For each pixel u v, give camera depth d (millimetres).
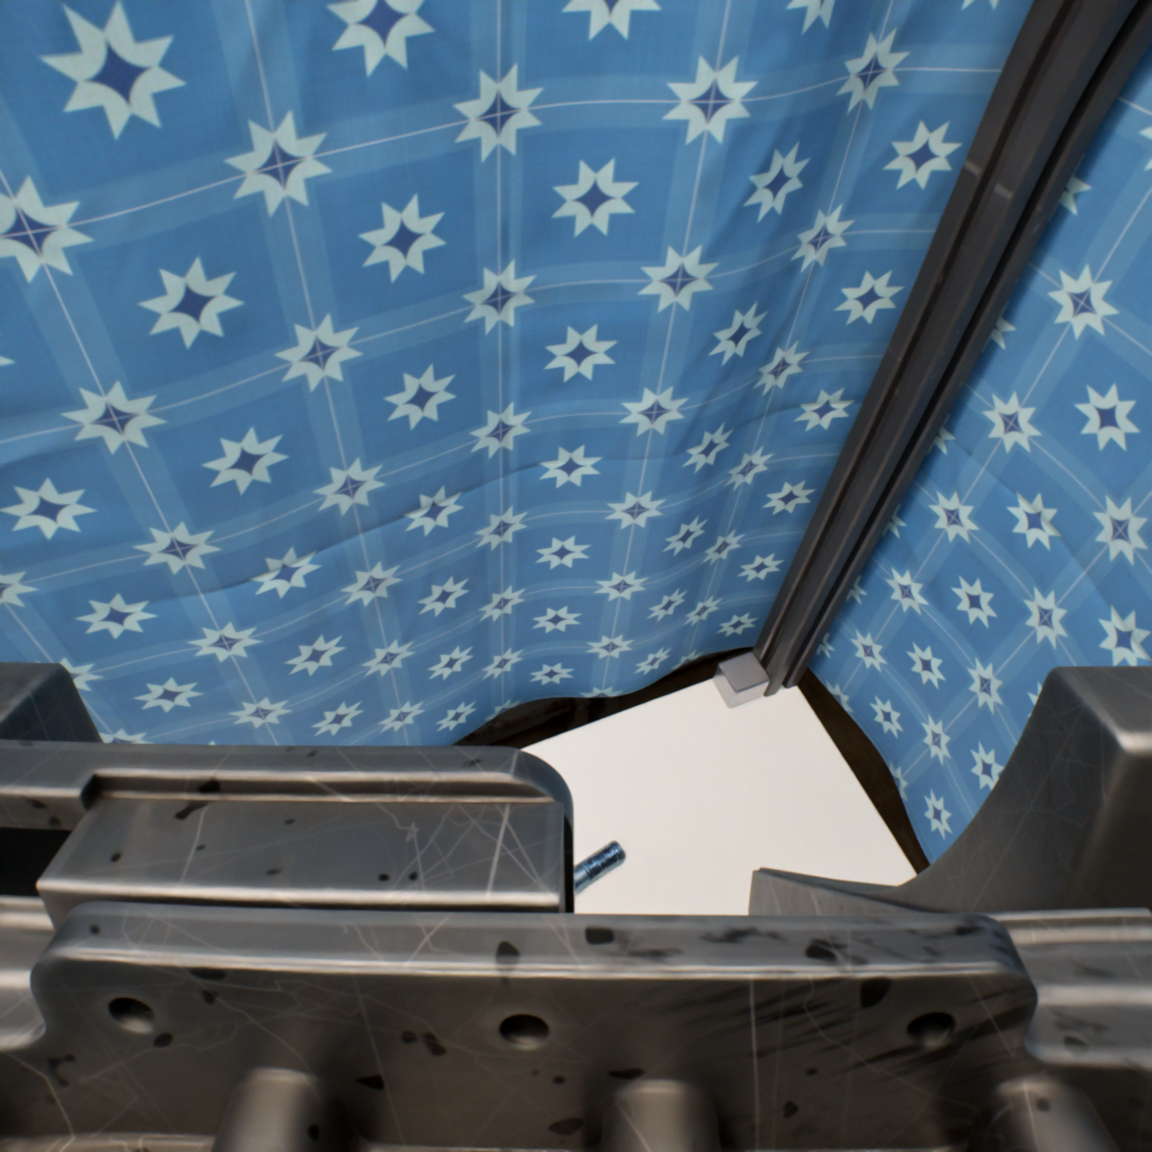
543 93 284
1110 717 59
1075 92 296
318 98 250
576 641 585
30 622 362
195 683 435
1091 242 349
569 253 338
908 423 427
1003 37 318
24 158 221
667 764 625
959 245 366
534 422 408
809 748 638
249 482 343
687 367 396
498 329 355
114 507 327
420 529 424
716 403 425
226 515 350
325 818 52
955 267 374
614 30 272
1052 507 423
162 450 313
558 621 563
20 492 306
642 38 276
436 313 332
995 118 322
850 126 336
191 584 374
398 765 54
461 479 413
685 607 592
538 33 267
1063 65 291
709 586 590
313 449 351
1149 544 373
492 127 286
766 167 325
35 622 362
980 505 463
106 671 404
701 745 635
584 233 333
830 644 639
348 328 317
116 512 329
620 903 567
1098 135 329
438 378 357
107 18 208
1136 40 290
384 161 276
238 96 238
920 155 355
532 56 272
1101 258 348
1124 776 57
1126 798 58
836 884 120
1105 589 403
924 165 359
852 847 597
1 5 199
